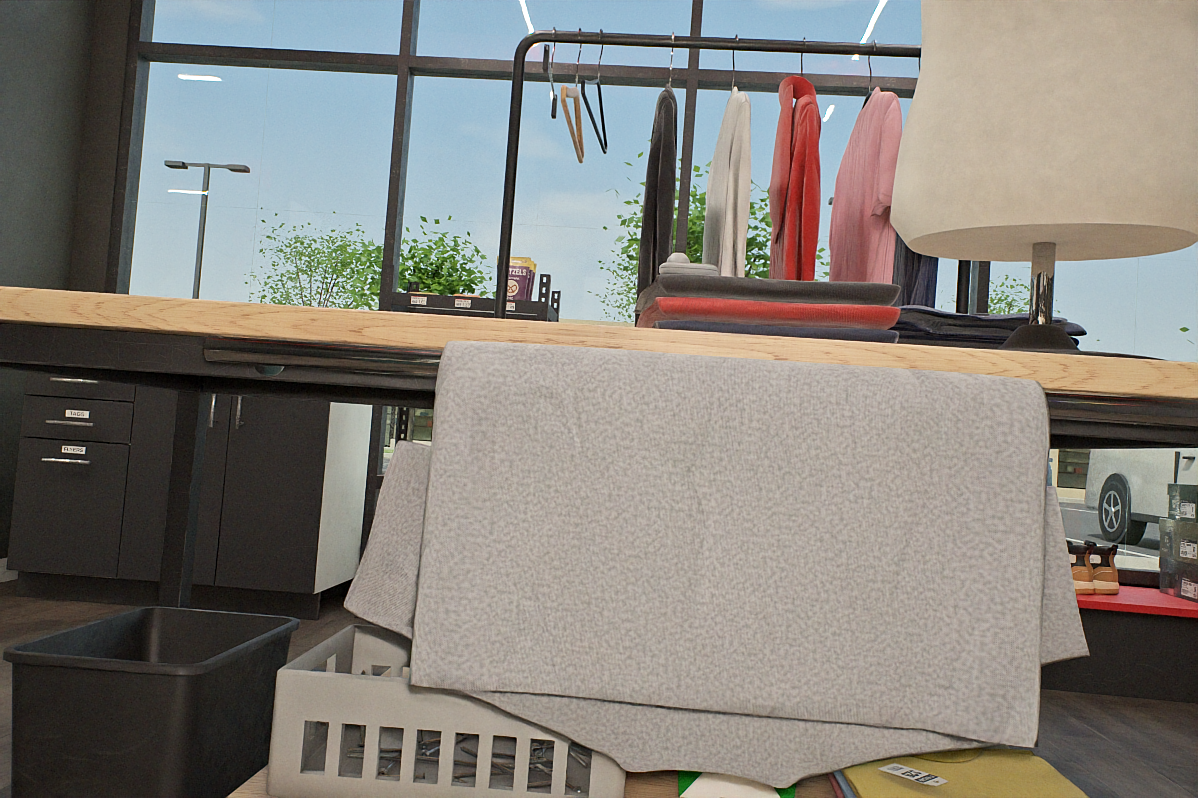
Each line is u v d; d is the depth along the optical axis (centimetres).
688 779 115.3
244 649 132.7
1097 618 324.2
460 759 119.5
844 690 82.5
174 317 99.6
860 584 82.8
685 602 83.5
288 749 104.9
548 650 84.3
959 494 82.6
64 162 406.4
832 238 222.0
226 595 352.0
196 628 155.3
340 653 126.0
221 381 174.6
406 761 104.4
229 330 99.1
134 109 419.2
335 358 89.9
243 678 136.1
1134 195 101.4
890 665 82.9
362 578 90.2
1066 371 93.6
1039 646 80.7
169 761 121.2
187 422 174.1
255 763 144.9
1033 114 105.1
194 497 175.1
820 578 82.8
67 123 406.8
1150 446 112.1
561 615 84.4
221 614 155.3
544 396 85.4
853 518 82.9
